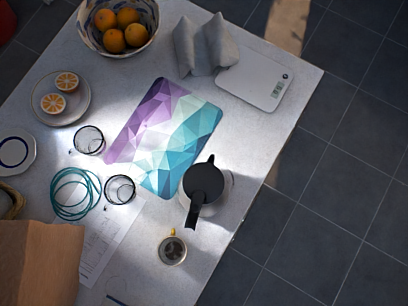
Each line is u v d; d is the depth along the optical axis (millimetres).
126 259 1057
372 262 1917
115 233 1074
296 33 2253
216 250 1061
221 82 1172
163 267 1050
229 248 1940
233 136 1145
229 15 2288
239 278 1903
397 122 2106
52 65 1211
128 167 1121
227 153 1132
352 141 2080
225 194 993
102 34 1222
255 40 1228
